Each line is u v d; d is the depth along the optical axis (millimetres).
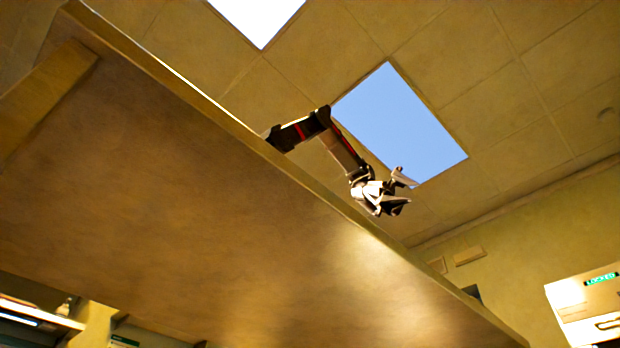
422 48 2301
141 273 805
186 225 670
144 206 633
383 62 2363
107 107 483
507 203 3371
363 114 2667
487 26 2189
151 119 495
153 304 919
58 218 665
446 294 840
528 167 3025
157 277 816
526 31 2205
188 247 724
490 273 3158
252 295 869
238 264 766
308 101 2612
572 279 2431
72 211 649
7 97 325
